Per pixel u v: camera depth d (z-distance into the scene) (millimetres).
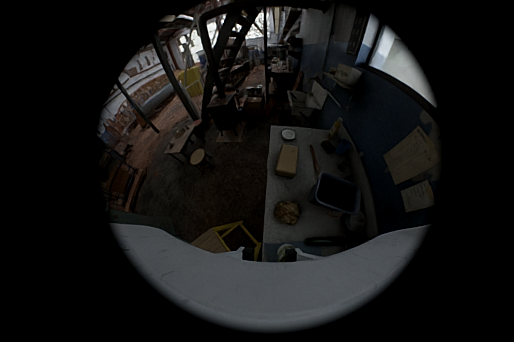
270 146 593
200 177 1364
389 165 250
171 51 4171
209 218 1048
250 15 694
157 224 596
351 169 499
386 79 212
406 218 126
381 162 297
